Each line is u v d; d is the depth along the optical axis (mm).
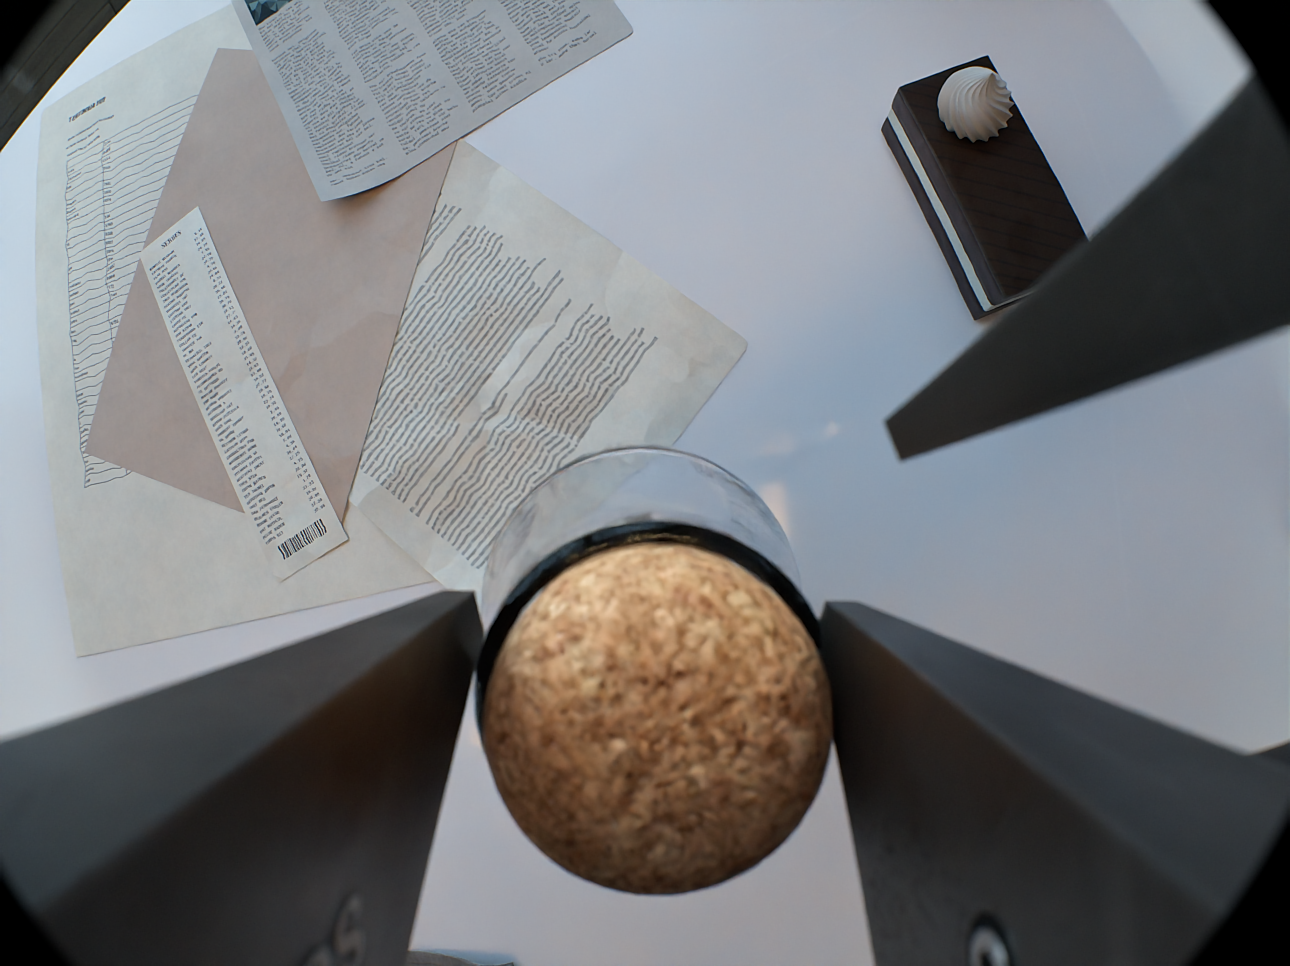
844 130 349
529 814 85
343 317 380
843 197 347
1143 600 314
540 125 372
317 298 383
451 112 379
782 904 330
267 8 404
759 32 358
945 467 332
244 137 399
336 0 397
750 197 354
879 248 343
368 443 374
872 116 347
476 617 103
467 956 351
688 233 357
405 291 376
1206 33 321
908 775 65
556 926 345
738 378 349
